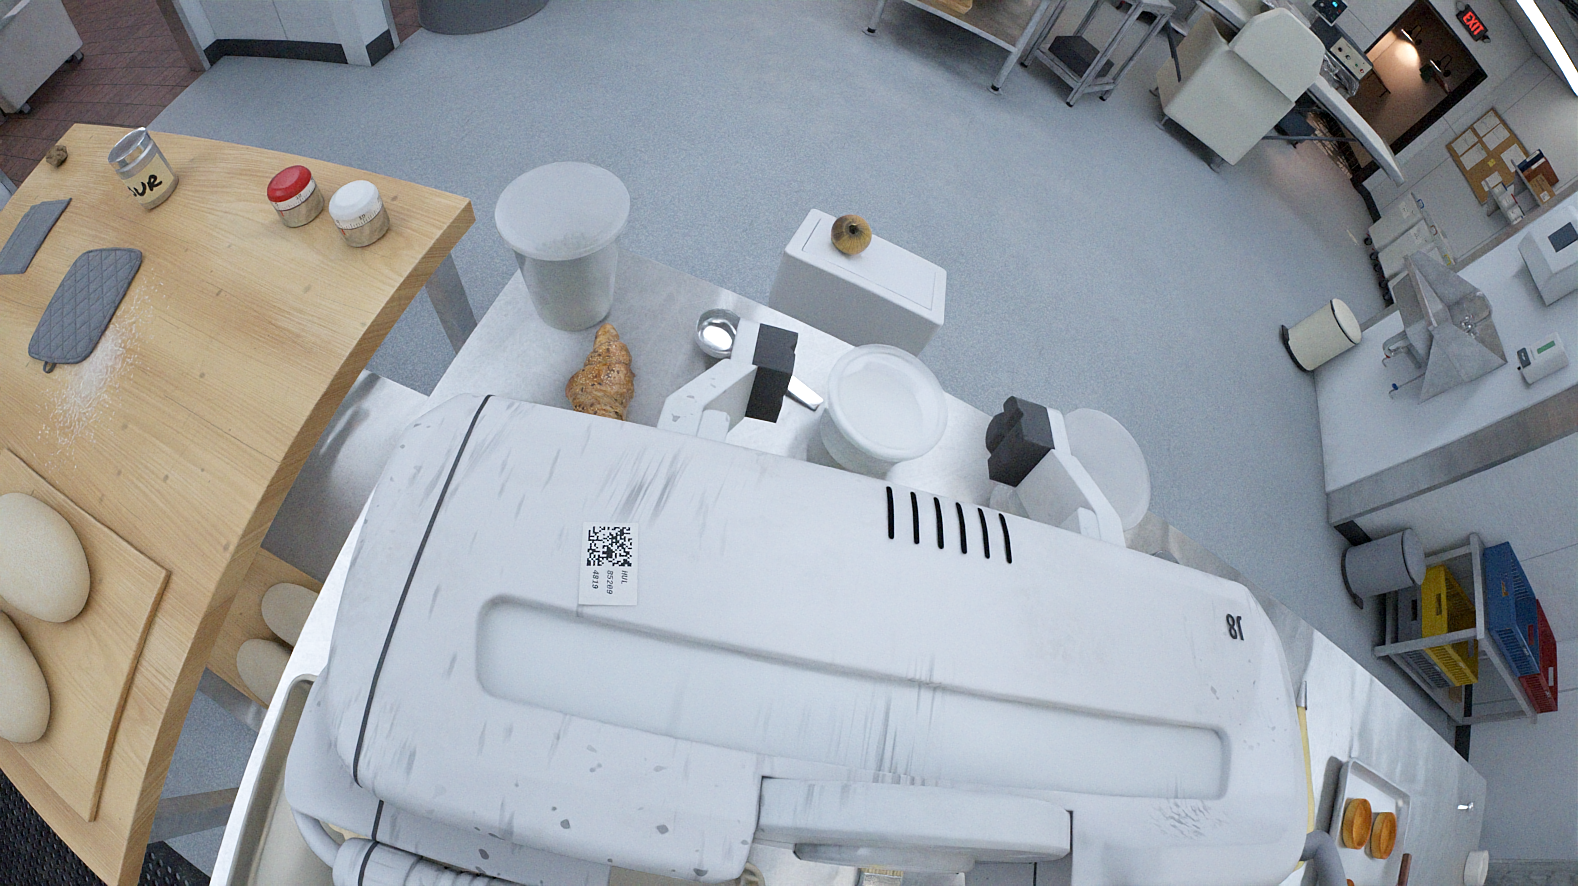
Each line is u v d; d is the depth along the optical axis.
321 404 0.540
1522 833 1.263
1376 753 0.666
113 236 0.526
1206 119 2.284
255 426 0.513
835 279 0.985
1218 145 2.378
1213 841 0.077
